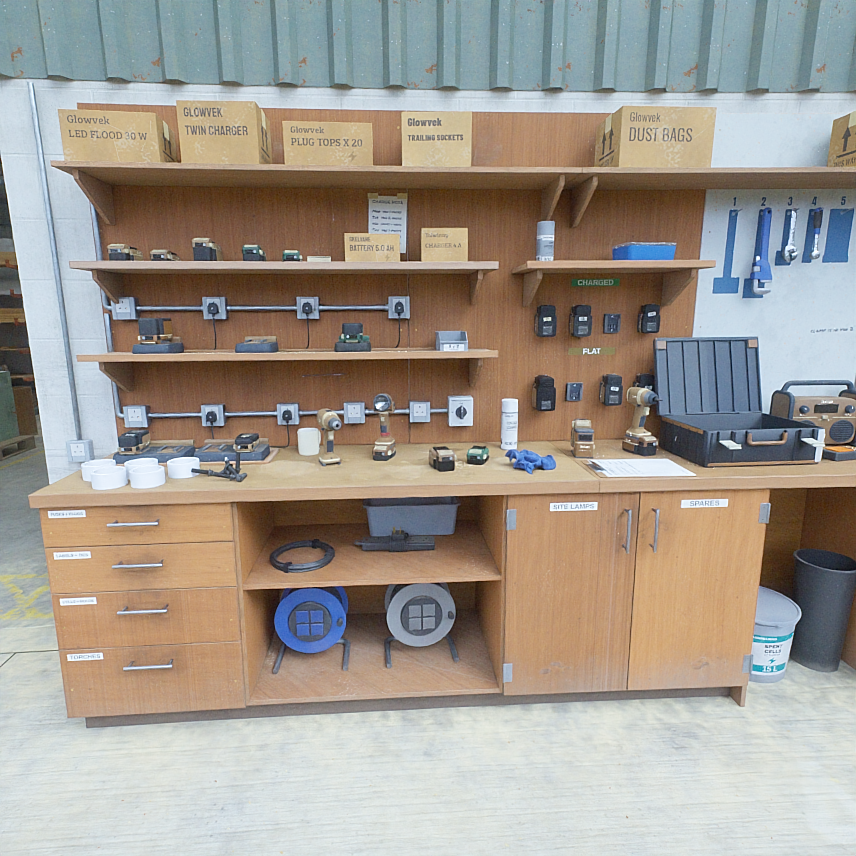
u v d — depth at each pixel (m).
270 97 2.084
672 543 1.900
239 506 1.836
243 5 2.019
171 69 2.015
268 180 2.015
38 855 1.530
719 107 2.190
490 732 1.942
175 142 2.075
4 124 2.049
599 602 1.926
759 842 1.550
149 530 1.777
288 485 1.784
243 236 2.152
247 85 2.072
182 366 2.232
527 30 2.091
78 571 1.789
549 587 1.903
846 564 2.287
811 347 2.379
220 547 1.803
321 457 2.036
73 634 1.828
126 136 1.852
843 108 2.220
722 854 1.515
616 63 2.118
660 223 2.241
